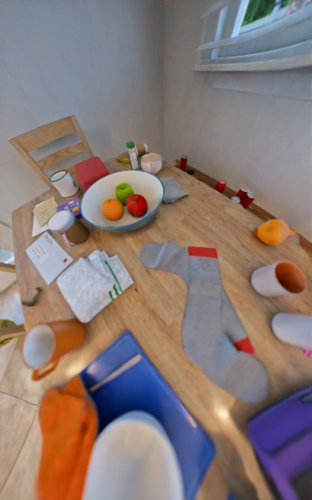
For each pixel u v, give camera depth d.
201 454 0.165
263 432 0.157
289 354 0.220
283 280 0.265
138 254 0.351
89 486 0.131
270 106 0.453
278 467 0.134
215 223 0.383
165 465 0.149
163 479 0.144
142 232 0.385
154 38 0.554
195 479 0.155
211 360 0.228
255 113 0.505
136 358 0.235
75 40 0.441
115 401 0.204
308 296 0.266
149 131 0.955
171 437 0.176
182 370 0.227
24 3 0.374
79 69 0.491
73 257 0.361
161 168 0.544
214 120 0.666
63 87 0.502
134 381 0.218
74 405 0.179
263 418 0.171
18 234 0.427
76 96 0.552
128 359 0.236
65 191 0.450
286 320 0.215
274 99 0.432
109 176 0.406
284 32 0.368
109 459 0.154
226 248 0.341
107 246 0.370
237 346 0.236
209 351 0.236
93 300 0.262
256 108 0.491
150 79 0.675
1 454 0.618
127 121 0.803
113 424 0.149
